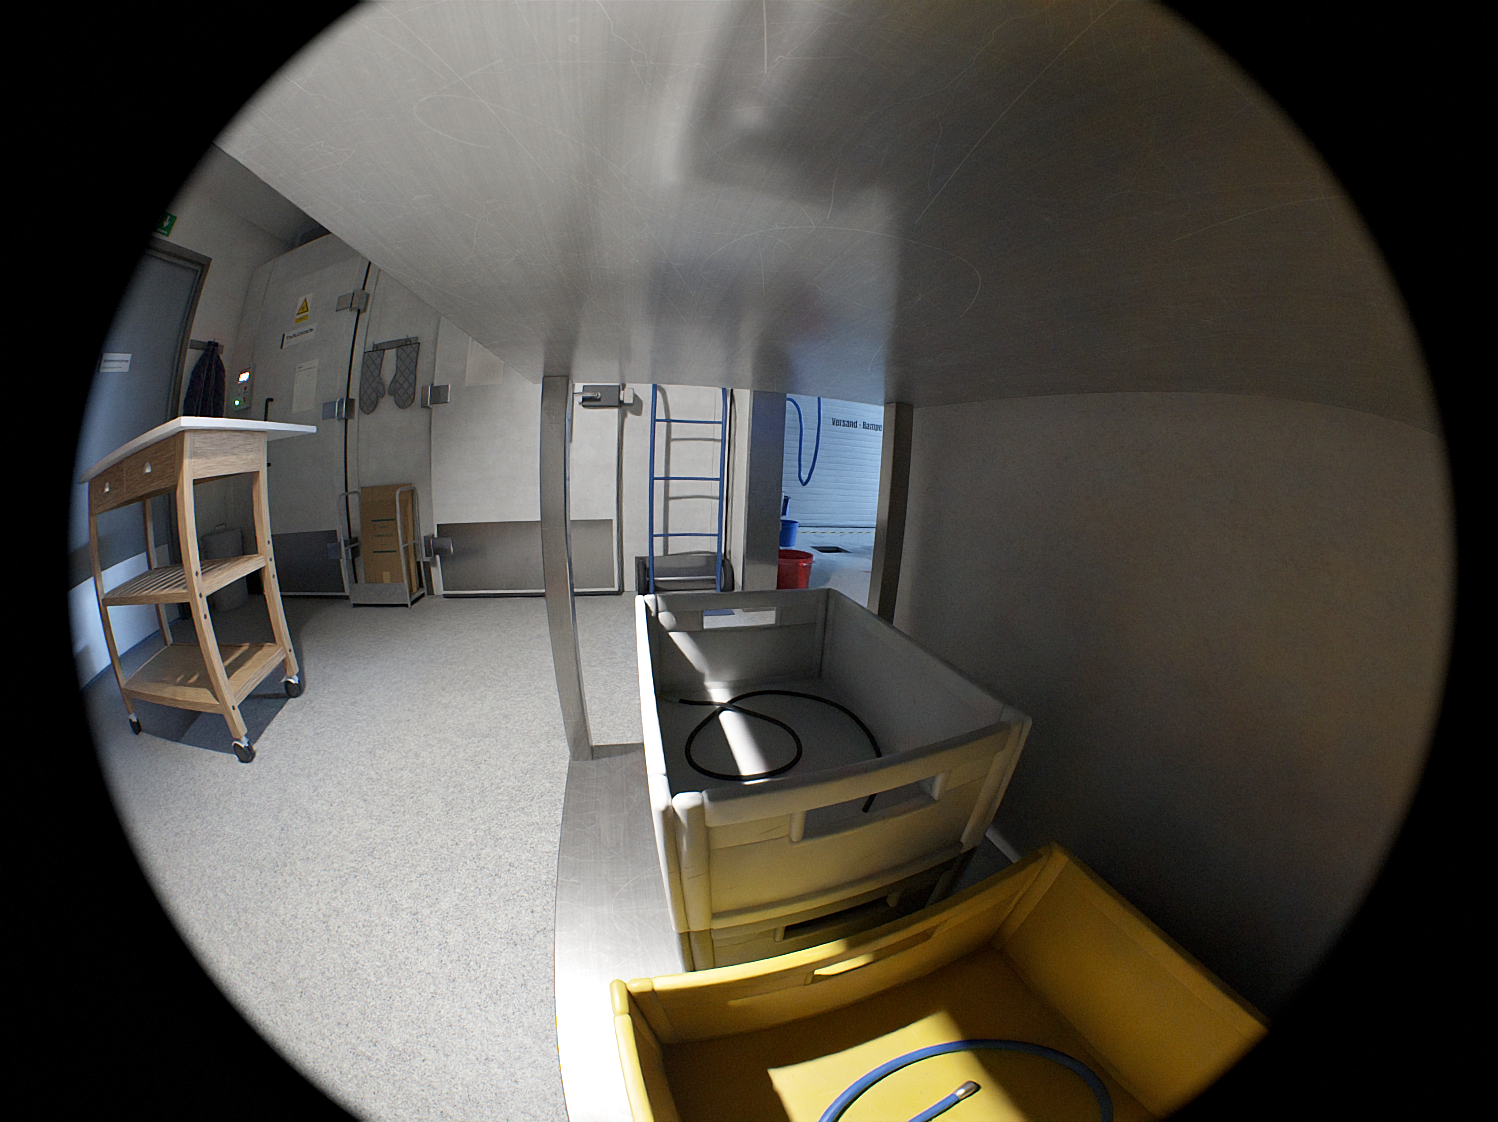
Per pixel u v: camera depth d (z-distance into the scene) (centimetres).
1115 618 39.2
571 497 201.6
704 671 62.4
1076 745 42.7
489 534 192.4
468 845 58.9
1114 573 39.4
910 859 30.5
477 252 16.2
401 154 6.3
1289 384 12.9
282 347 117.3
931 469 73.3
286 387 126.4
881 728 50.8
